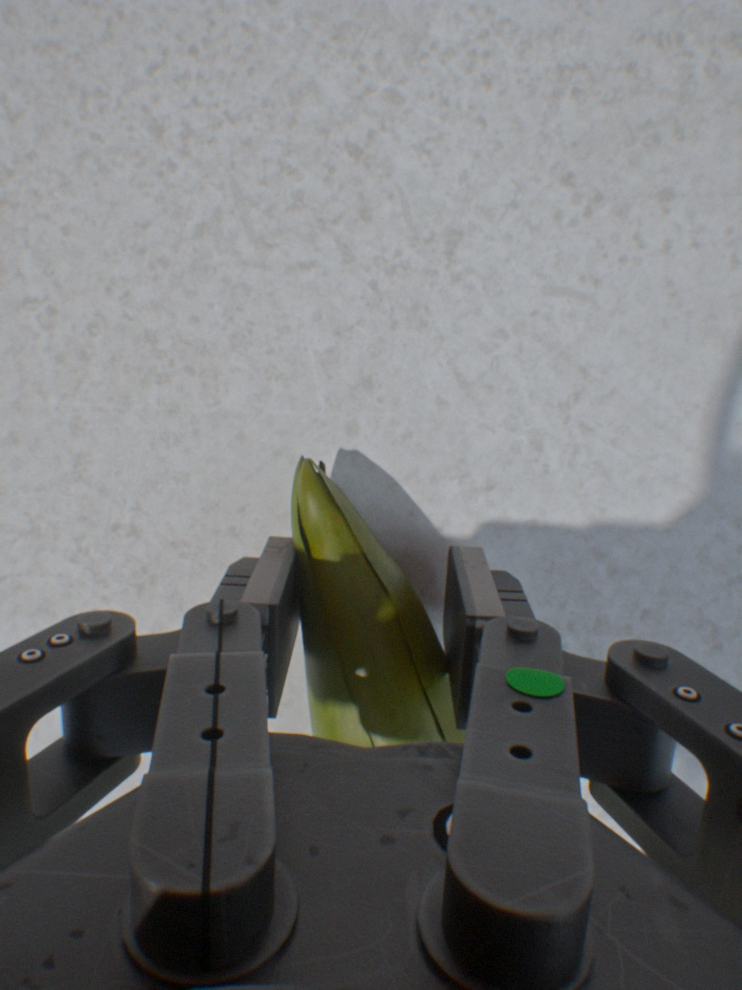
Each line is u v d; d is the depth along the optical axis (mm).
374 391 165
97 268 164
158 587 172
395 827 77
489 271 161
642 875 72
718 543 165
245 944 60
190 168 161
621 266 159
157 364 166
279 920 64
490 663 108
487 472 165
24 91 161
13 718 93
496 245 160
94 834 74
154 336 165
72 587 173
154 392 167
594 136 156
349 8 156
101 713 111
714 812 94
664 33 154
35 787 107
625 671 108
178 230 163
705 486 164
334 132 159
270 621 127
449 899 61
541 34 155
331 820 77
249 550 170
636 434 163
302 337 164
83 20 159
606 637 168
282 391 165
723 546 165
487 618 126
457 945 61
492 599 132
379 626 144
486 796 69
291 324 164
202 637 112
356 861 72
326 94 158
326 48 157
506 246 160
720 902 94
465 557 151
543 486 165
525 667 107
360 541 148
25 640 108
